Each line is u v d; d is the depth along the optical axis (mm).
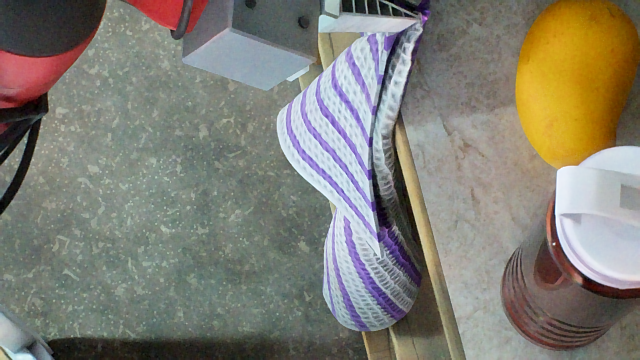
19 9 618
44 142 1868
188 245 1837
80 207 1848
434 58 947
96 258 1833
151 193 1853
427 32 952
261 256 1834
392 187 1016
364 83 937
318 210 1849
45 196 1852
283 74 778
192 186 1855
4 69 632
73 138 1870
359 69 941
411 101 940
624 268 688
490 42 950
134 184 1856
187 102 1882
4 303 1819
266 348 1807
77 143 1868
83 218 1845
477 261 916
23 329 1601
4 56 625
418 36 853
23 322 1814
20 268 1830
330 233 1188
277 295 1823
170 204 1850
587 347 903
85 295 1822
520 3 957
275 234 1841
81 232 1841
